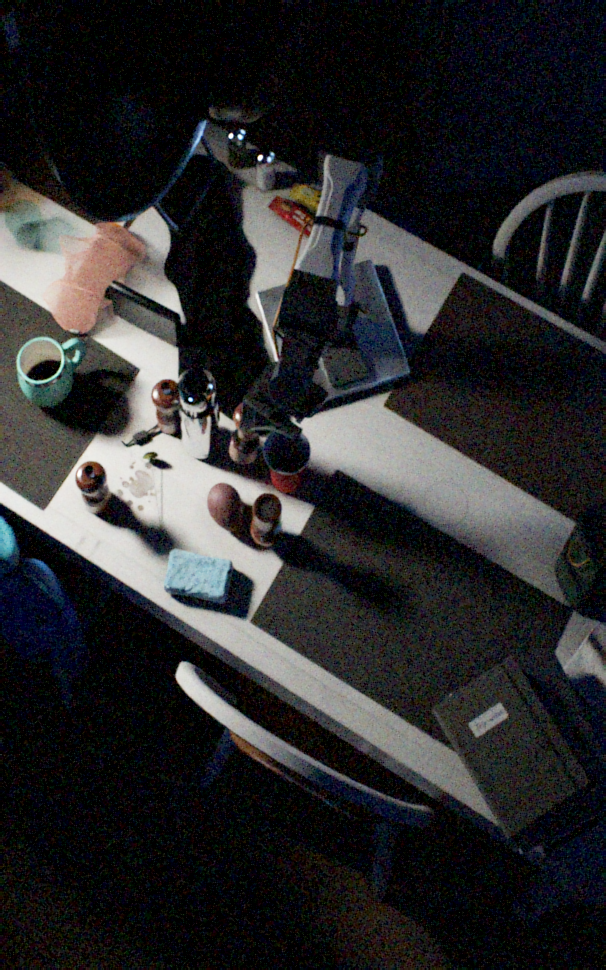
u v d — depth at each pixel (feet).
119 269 8.157
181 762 9.553
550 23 9.589
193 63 4.783
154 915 9.176
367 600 7.411
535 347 7.988
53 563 8.517
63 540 7.526
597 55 9.950
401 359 7.888
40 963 9.057
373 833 9.389
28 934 9.123
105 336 7.991
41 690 9.730
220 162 8.442
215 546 7.522
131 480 7.658
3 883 9.242
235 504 7.431
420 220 11.195
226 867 9.296
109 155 4.667
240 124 11.522
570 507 7.622
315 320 6.430
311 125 11.527
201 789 9.486
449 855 9.341
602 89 10.305
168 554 7.502
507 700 6.997
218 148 8.480
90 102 4.613
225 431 7.777
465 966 9.078
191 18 4.720
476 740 6.920
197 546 7.521
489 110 10.379
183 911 9.187
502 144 10.777
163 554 7.502
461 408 7.837
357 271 8.099
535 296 8.825
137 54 4.708
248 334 7.935
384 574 7.467
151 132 4.777
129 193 4.657
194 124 4.807
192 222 8.180
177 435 7.765
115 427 7.779
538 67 9.997
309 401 6.877
